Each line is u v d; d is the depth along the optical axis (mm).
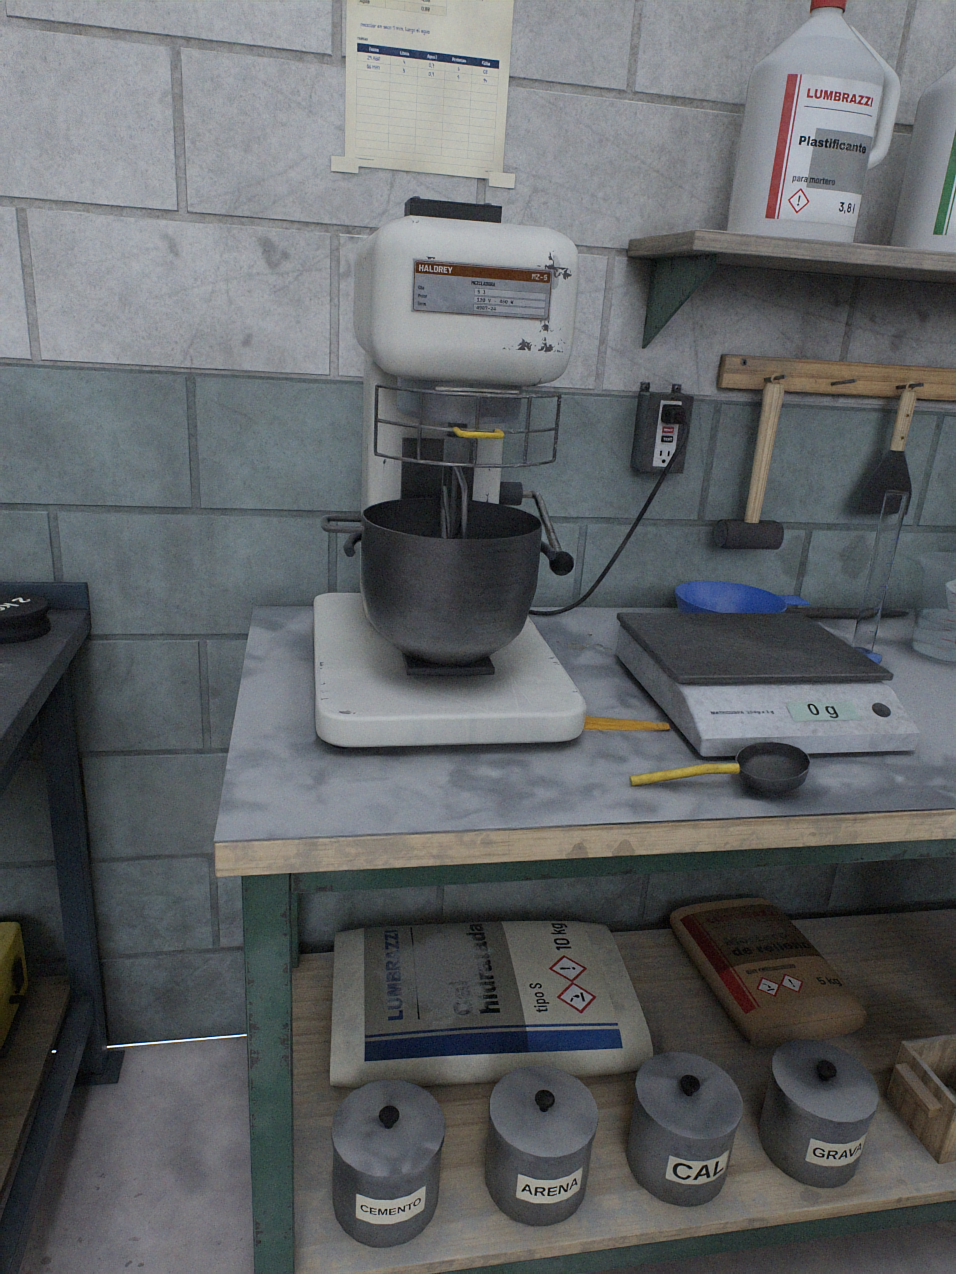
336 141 1199
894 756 1040
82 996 1513
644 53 1229
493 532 1090
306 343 1281
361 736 939
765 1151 1266
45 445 1265
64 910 1450
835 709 1042
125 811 1484
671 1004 1532
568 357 873
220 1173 1425
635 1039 1362
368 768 932
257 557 1376
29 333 1214
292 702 1068
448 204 966
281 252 1234
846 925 1766
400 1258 1097
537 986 1423
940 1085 1266
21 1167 1218
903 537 1570
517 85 1217
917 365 1462
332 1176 1192
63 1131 1476
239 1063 1629
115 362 1244
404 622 951
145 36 1123
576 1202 1156
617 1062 1348
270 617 1338
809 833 914
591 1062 1341
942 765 1027
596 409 1391
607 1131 1286
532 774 943
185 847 1528
